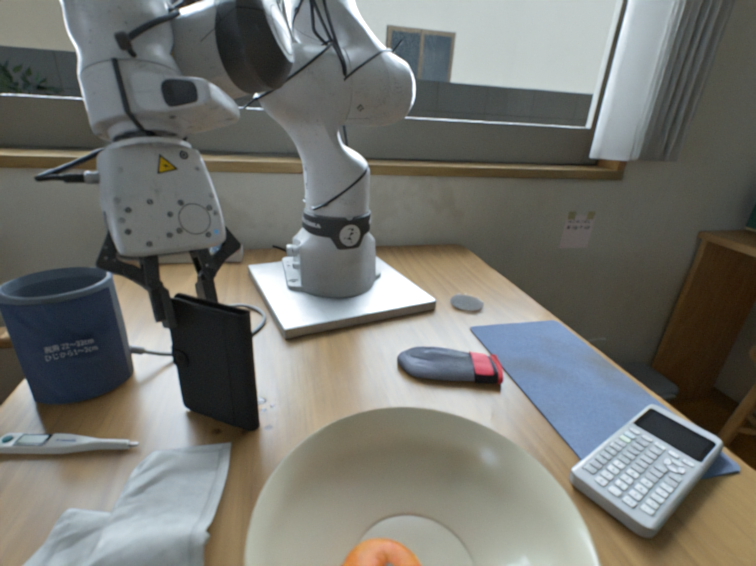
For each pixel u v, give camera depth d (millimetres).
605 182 1167
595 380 565
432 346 599
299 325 623
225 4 405
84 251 906
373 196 1016
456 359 562
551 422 483
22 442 401
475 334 661
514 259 1200
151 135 380
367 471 374
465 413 493
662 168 1195
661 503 372
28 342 424
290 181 952
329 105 596
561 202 1158
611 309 1384
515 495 345
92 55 351
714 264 1369
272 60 431
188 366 439
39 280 471
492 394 529
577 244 1232
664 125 1017
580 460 436
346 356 587
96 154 381
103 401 475
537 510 327
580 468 405
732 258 1378
